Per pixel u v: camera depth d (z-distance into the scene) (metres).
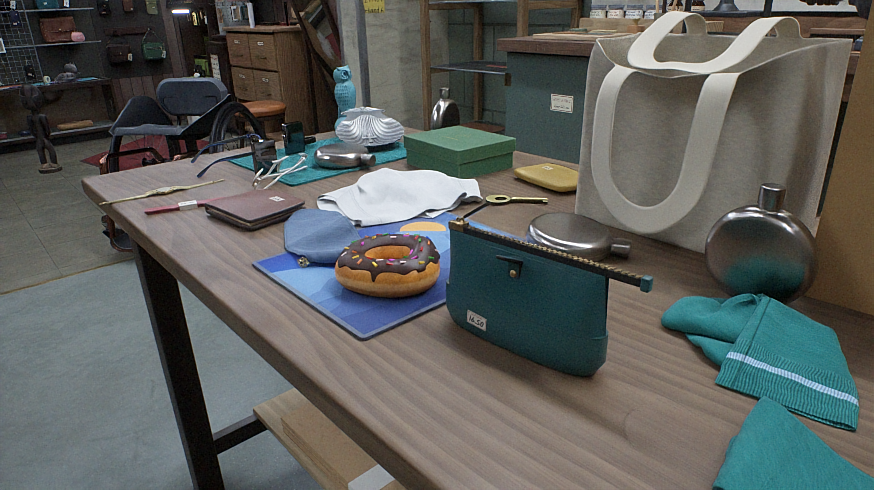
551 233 0.618
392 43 3.050
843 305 0.517
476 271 0.466
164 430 1.512
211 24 4.904
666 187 0.655
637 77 0.639
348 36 2.997
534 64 2.178
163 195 0.880
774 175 0.554
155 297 1.033
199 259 0.653
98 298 2.216
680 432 0.375
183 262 0.646
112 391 1.672
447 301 0.503
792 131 0.531
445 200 0.785
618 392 0.415
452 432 0.381
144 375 1.742
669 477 0.340
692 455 0.356
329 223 0.738
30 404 1.623
